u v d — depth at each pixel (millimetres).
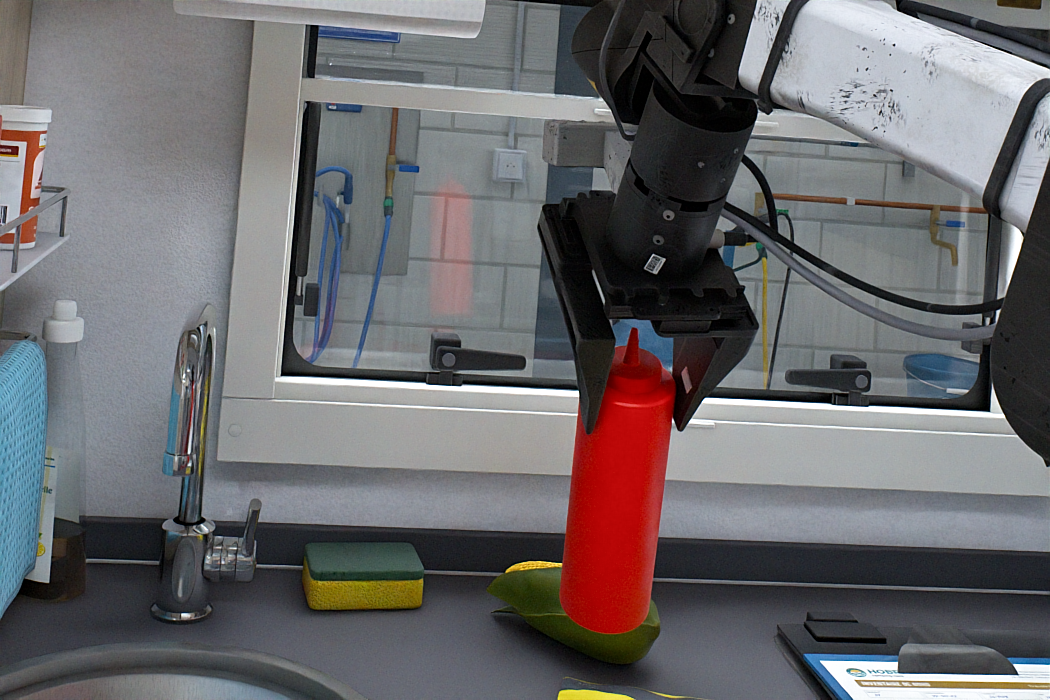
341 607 1081
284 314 1183
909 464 1215
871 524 1244
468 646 1034
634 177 709
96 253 1167
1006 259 1292
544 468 1174
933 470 1218
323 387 1163
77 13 1173
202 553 1045
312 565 1089
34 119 984
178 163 1178
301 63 1162
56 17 1170
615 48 730
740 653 1061
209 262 1179
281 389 1159
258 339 1148
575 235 766
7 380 937
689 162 682
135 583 1103
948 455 1220
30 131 984
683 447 1190
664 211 701
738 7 635
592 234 744
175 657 985
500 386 1244
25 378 980
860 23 581
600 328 716
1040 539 1263
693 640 1079
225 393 1143
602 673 1006
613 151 782
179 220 1177
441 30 979
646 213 707
